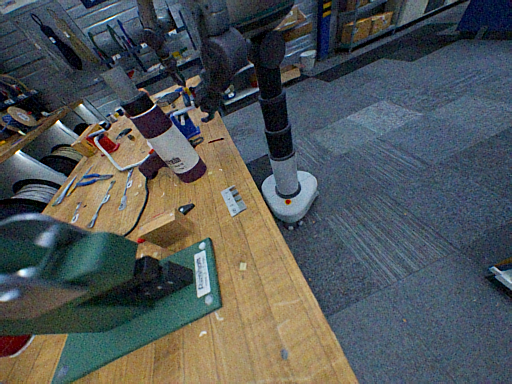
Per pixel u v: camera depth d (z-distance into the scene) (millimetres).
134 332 235
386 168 1302
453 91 1651
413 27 3020
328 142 1678
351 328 795
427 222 990
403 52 2494
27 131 1777
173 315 235
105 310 192
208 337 219
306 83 2743
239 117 2619
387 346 729
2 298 108
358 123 1738
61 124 2026
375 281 882
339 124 1815
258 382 181
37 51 2060
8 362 271
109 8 2029
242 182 390
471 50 2027
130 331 237
